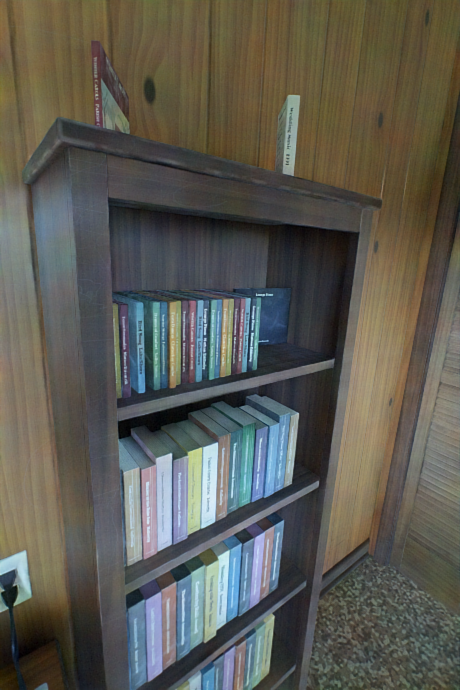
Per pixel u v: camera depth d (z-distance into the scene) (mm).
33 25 488
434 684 1147
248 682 802
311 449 759
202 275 707
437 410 1338
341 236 636
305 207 495
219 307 505
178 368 492
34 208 499
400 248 1217
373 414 1383
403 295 1308
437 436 1350
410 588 1485
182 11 603
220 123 695
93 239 334
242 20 673
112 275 598
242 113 719
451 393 1290
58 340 461
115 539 429
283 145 485
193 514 573
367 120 958
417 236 1270
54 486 660
